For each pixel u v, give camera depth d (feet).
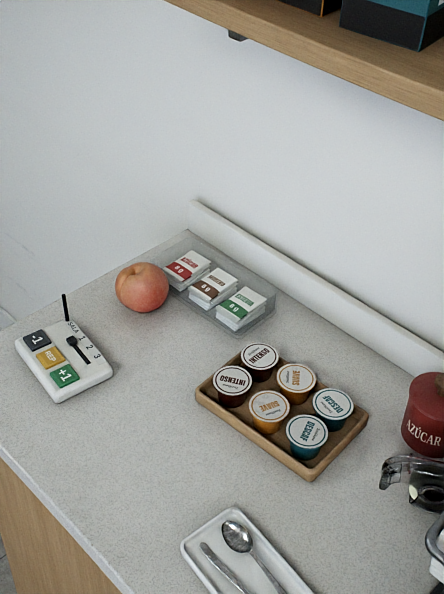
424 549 2.878
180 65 3.885
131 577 2.770
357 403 3.398
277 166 3.688
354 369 3.553
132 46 4.110
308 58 2.503
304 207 3.679
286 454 3.092
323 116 3.326
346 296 3.645
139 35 4.023
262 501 3.010
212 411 3.320
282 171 3.678
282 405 3.201
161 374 3.506
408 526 2.946
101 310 3.828
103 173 4.959
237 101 3.690
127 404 3.368
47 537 3.711
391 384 3.488
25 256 6.598
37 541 3.901
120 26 4.109
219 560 2.795
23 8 4.750
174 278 3.911
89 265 5.750
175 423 3.292
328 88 3.236
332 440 3.216
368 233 3.445
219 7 2.699
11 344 3.638
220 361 3.575
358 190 3.370
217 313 3.741
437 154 2.985
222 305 3.729
